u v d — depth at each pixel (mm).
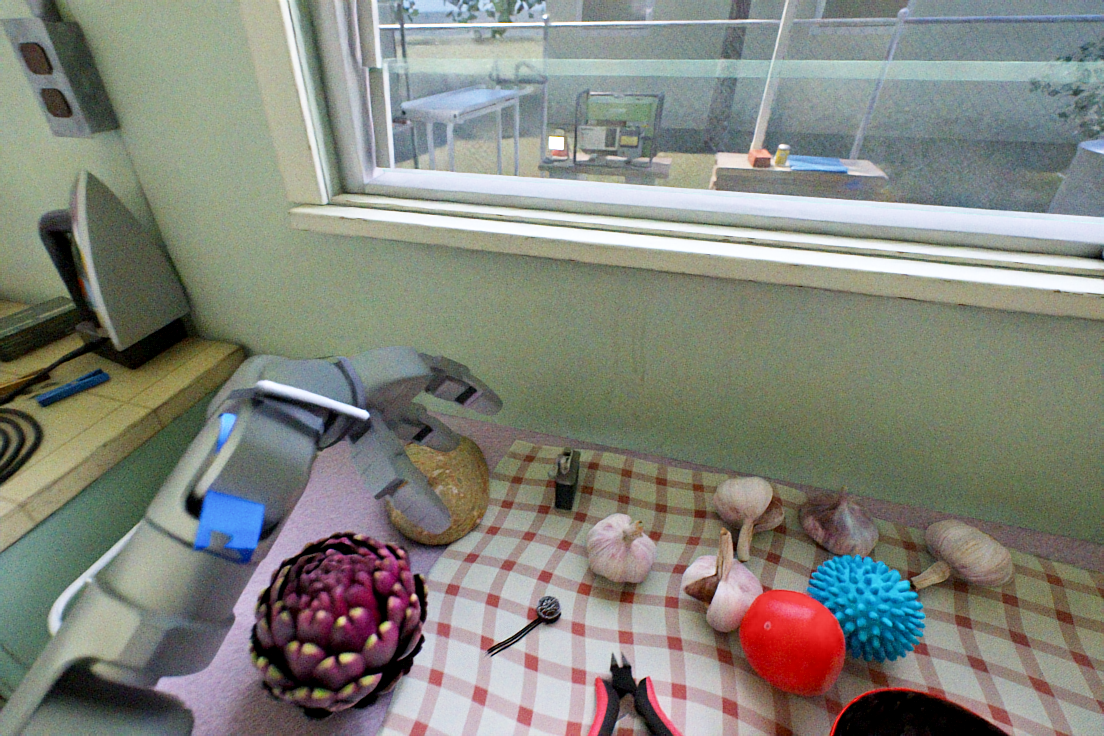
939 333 447
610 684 354
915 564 438
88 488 569
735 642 387
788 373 511
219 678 373
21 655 532
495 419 674
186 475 242
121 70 570
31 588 530
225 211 631
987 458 493
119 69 570
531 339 588
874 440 520
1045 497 495
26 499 505
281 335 720
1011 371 445
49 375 681
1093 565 435
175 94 564
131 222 635
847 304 458
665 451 613
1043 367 435
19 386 654
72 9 548
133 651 215
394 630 333
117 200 615
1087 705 348
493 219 523
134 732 217
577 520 482
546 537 467
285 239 624
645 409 589
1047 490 491
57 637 219
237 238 648
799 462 562
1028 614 400
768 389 527
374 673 347
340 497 511
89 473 557
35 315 746
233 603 251
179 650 226
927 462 514
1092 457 462
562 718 347
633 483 518
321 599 323
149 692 237
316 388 304
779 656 325
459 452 512
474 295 580
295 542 468
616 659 378
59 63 541
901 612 336
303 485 262
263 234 631
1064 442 462
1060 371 433
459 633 396
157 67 553
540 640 390
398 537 471
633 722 345
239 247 656
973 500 520
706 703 353
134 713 222
